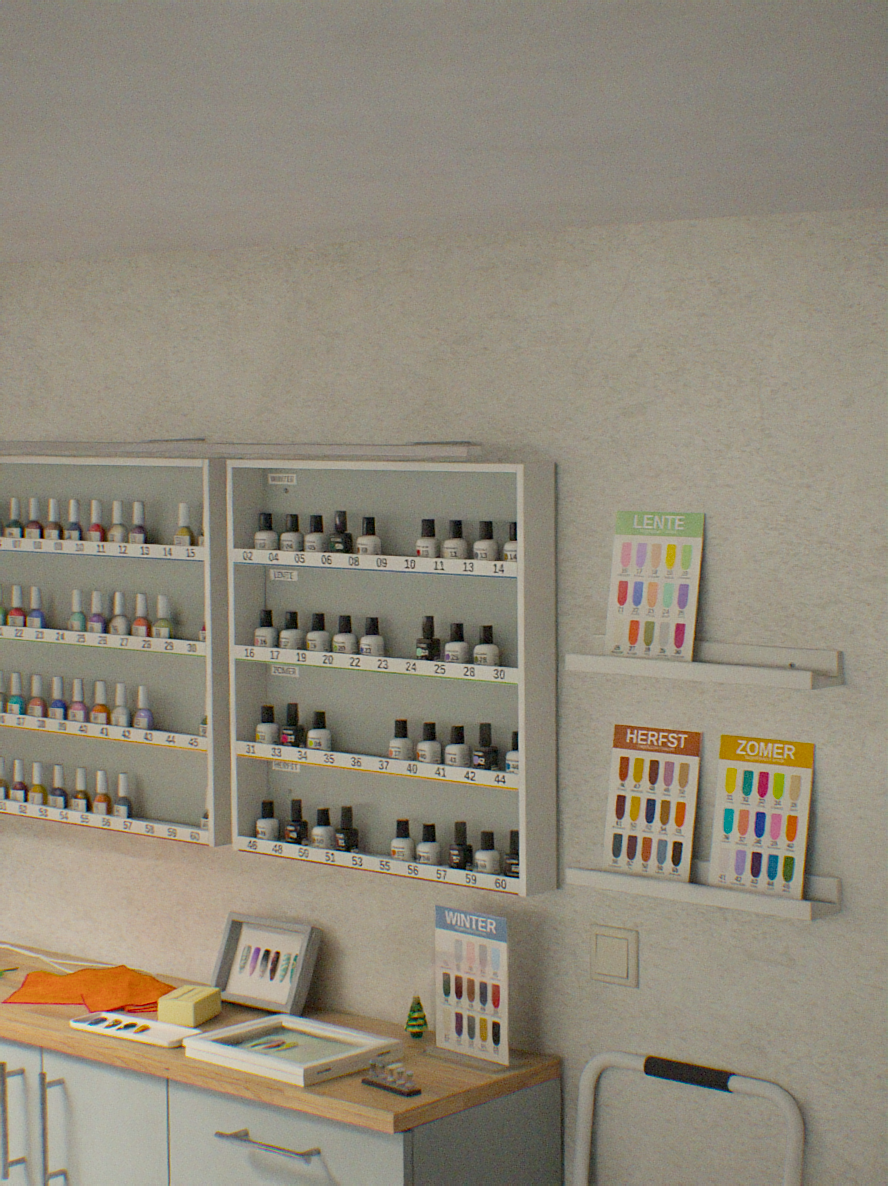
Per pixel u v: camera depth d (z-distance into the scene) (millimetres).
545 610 3562
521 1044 3679
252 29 1580
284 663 3837
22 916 4403
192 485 4047
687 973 3476
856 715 3273
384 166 2550
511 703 3642
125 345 4140
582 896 3588
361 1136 3412
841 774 3294
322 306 3846
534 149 2384
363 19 1542
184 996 3834
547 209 3177
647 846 3472
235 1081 3537
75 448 4027
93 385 4197
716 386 3384
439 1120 3415
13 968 4190
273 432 3931
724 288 3366
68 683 4274
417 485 3734
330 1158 3453
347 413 3826
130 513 4147
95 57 1705
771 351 3324
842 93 1951
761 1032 3401
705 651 3408
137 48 1662
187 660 4080
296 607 3912
